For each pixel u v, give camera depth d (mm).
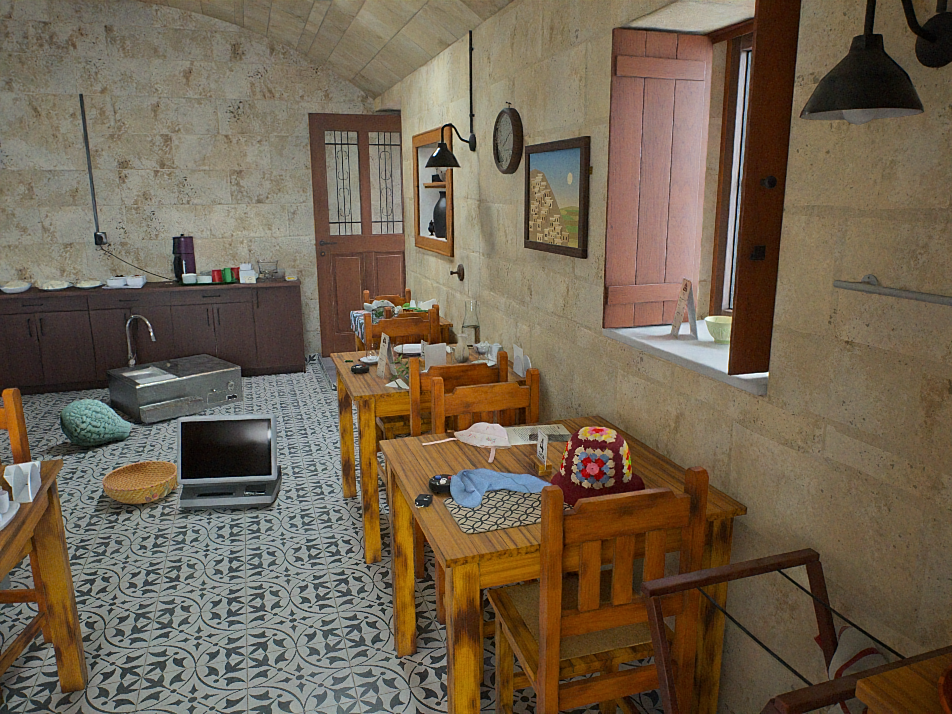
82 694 2189
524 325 3186
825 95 1146
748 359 1752
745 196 1649
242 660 2352
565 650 1691
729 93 2352
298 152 6078
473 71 3580
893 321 1347
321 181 5976
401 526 2261
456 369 2700
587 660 1660
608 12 2268
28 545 2327
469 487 1849
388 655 2376
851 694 1086
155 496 3510
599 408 2545
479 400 2415
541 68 2788
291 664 2331
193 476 3454
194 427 3477
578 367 2685
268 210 6103
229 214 6008
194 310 5706
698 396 1966
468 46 3623
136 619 2580
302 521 3355
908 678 960
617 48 2160
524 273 3134
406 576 2306
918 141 1266
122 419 4893
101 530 3270
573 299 2679
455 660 1613
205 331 5768
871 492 1427
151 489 3491
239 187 5987
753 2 1908
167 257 5926
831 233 1474
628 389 2335
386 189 6196
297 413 5008
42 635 2485
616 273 2329
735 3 1918
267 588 2784
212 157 5869
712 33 2244
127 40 5492
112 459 4151
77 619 2201
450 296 4315
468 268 3925
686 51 2241
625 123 2223
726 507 1769
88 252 5728
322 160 5942
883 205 1347
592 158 2449
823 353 1521
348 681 2249
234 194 5986
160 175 5773
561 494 1464
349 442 3545
